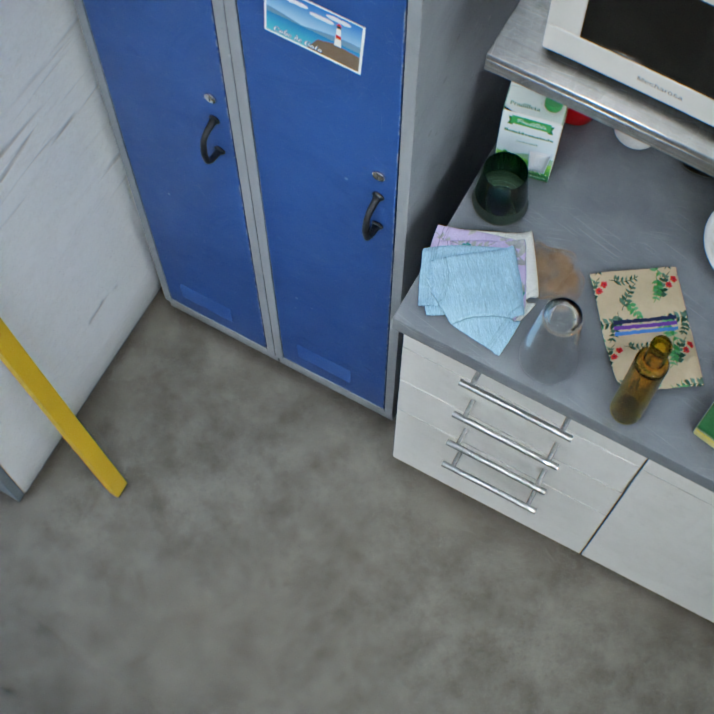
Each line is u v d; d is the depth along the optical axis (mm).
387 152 1724
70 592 2568
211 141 1978
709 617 2370
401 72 1534
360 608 2556
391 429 2712
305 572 2587
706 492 1867
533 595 2564
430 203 1972
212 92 1833
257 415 2726
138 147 2145
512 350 1803
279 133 1838
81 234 2328
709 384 1781
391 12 1434
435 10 1452
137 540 2614
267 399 2741
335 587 2574
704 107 1412
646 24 1344
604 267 1857
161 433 2710
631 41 1383
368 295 2183
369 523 2629
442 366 1994
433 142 1784
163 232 2435
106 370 2769
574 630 2534
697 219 1891
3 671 2499
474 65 1794
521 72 1489
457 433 2218
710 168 1450
